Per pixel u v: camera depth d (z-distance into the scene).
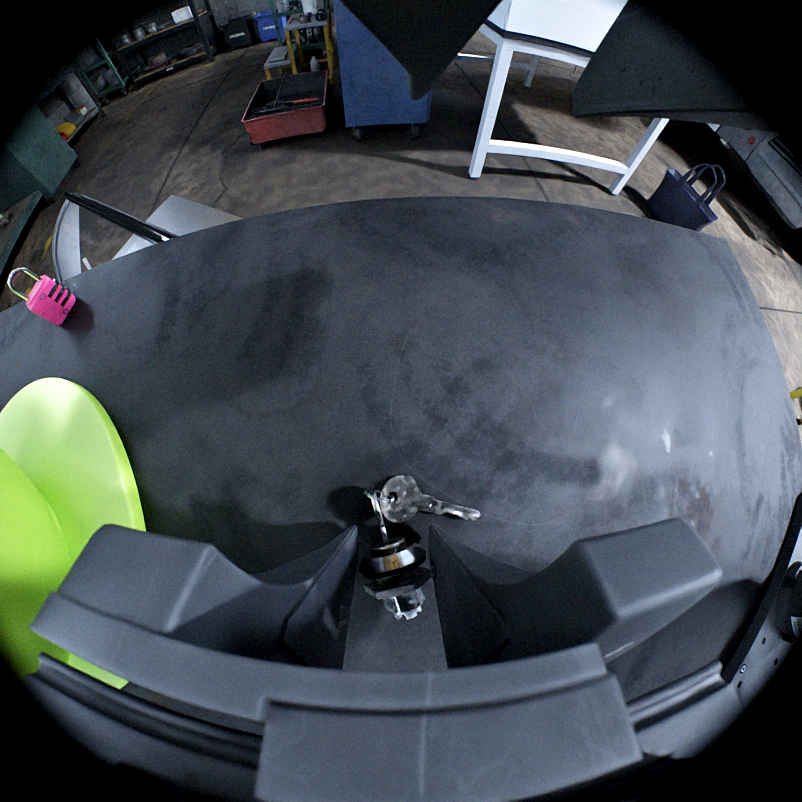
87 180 1.483
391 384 0.163
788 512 0.138
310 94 1.489
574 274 0.185
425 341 0.169
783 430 0.158
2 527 0.069
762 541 0.134
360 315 0.173
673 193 1.143
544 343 0.171
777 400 0.165
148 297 0.178
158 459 0.150
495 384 0.164
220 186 1.331
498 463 0.153
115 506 0.132
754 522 0.139
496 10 0.571
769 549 0.132
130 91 2.041
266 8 1.868
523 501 0.148
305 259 0.183
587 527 0.144
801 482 0.144
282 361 0.166
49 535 0.103
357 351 0.167
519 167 1.384
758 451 0.153
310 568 0.074
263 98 1.432
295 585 0.055
